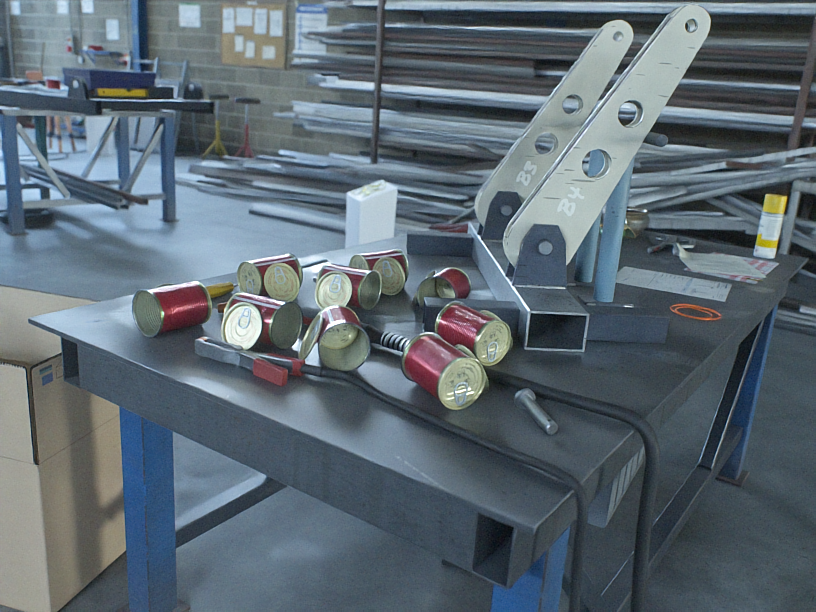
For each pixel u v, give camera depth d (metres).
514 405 1.217
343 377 1.251
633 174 5.630
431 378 1.174
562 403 1.226
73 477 1.754
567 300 1.538
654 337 1.557
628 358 1.466
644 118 1.551
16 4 12.637
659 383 1.351
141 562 1.709
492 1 6.856
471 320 1.373
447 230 2.468
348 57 7.845
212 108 5.982
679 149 6.289
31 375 1.580
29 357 2.141
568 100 6.691
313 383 1.248
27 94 5.388
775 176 4.906
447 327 1.402
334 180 7.015
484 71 7.028
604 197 1.595
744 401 2.517
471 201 6.627
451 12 7.792
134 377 1.365
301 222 6.365
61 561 1.756
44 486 1.663
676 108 6.181
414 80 7.524
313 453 1.135
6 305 2.115
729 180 5.070
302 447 1.146
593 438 1.121
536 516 0.908
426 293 1.686
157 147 10.355
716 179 5.190
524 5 6.690
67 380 1.504
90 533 1.846
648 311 1.573
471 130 7.309
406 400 1.207
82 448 1.770
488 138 7.137
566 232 1.613
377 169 6.911
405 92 7.532
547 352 1.468
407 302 1.729
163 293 1.392
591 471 1.025
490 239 2.056
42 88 5.619
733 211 5.109
